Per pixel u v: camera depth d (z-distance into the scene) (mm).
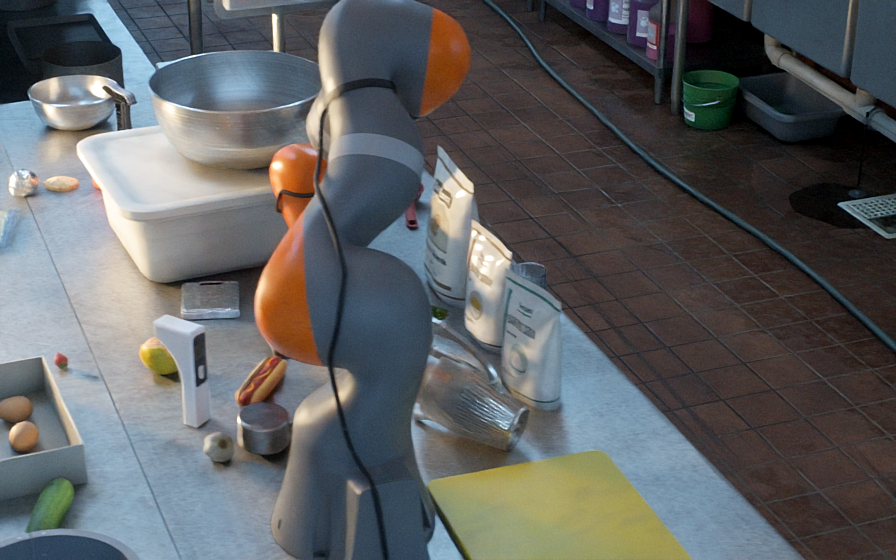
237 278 3247
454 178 3093
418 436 2748
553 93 6771
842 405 4633
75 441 2637
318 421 2391
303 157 2758
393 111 2416
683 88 6468
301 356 2336
